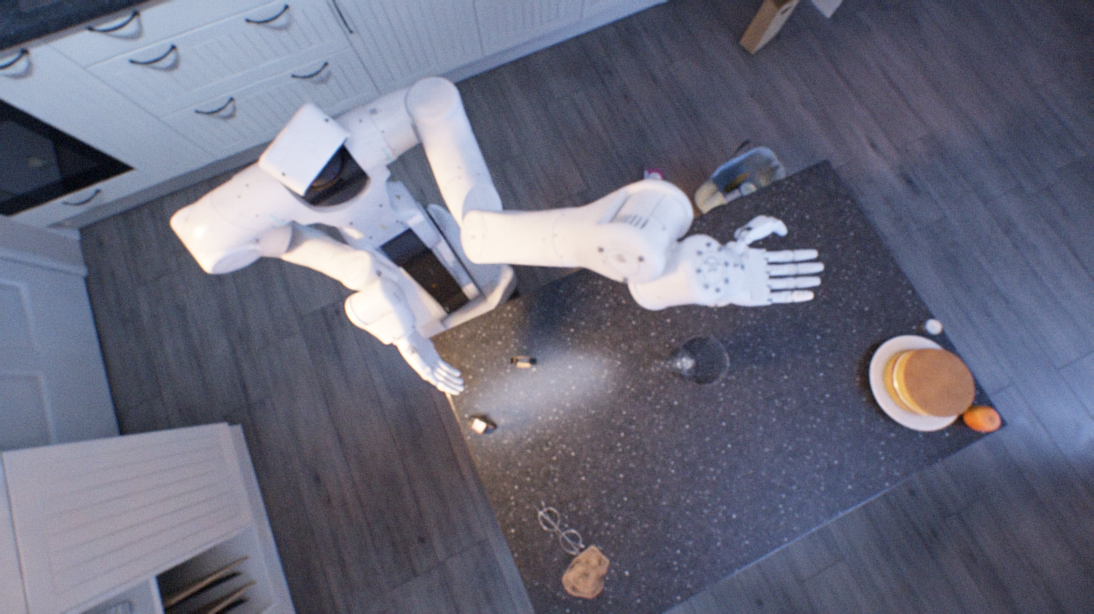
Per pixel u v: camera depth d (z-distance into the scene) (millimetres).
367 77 1884
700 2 2344
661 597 892
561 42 2283
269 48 1578
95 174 1743
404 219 942
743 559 908
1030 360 1909
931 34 2300
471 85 2222
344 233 930
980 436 966
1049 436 1836
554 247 490
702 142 2151
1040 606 1691
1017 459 1814
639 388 988
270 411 1851
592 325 1021
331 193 708
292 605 1684
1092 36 2299
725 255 425
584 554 910
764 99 2207
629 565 905
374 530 1746
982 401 983
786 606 1689
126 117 1584
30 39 1237
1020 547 1738
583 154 2134
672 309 1030
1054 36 2298
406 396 1867
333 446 1819
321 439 1826
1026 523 1759
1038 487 1790
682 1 2345
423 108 646
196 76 1557
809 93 2216
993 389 1880
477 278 1596
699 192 1970
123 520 1173
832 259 1059
